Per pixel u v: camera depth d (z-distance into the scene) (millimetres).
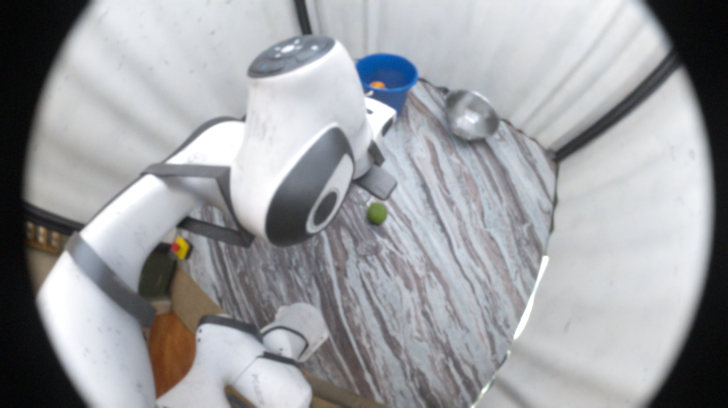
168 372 1007
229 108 705
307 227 147
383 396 497
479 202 679
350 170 174
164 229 123
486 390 1001
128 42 148
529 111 647
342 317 583
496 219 661
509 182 700
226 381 190
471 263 622
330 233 656
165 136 457
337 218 669
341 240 650
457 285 604
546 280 551
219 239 157
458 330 561
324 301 597
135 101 285
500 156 732
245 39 556
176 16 242
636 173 242
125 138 306
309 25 737
